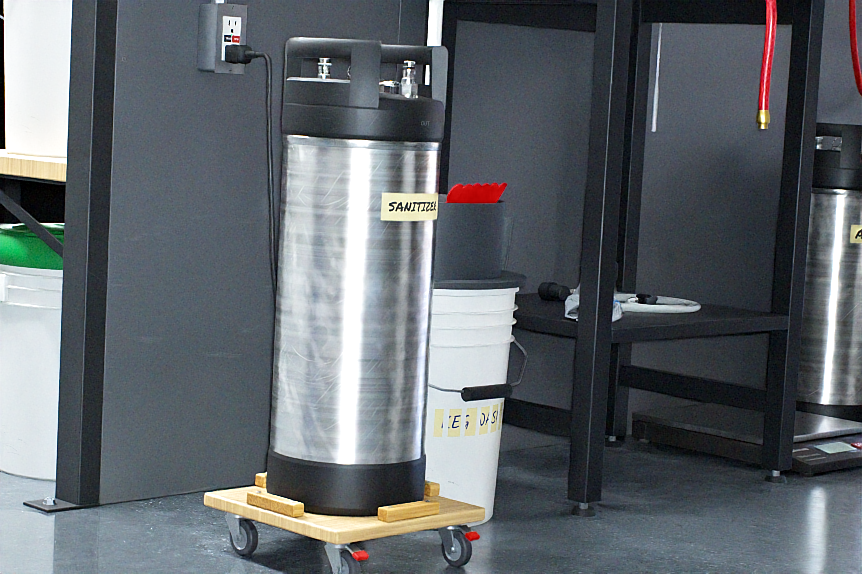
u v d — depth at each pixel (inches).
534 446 144.79
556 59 141.86
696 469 139.53
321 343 102.49
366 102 100.84
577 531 117.44
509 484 130.57
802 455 140.34
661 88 150.65
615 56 118.66
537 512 122.22
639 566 109.39
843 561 113.26
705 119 154.92
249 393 124.89
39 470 123.96
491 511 119.28
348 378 102.40
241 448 124.92
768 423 136.10
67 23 120.41
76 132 115.22
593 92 119.68
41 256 121.69
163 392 120.04
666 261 153.40
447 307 113.76
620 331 121.84
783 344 134.98
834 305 154.27
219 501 106.40
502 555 110.28
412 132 101.92
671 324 125.43
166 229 118.85
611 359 146.07
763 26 158.95
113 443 117.81
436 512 104.70
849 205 153.40
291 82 102.98
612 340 121.43
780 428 135.40
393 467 103.66
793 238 134.10
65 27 120.46
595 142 119.70
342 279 101.92
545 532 116.71
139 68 116.16
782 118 162.16
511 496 126.69
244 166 122.58
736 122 157.81
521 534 115.83
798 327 135.40
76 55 114.96
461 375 114.78
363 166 101.29
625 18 118.92
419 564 107.16
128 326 117.65
